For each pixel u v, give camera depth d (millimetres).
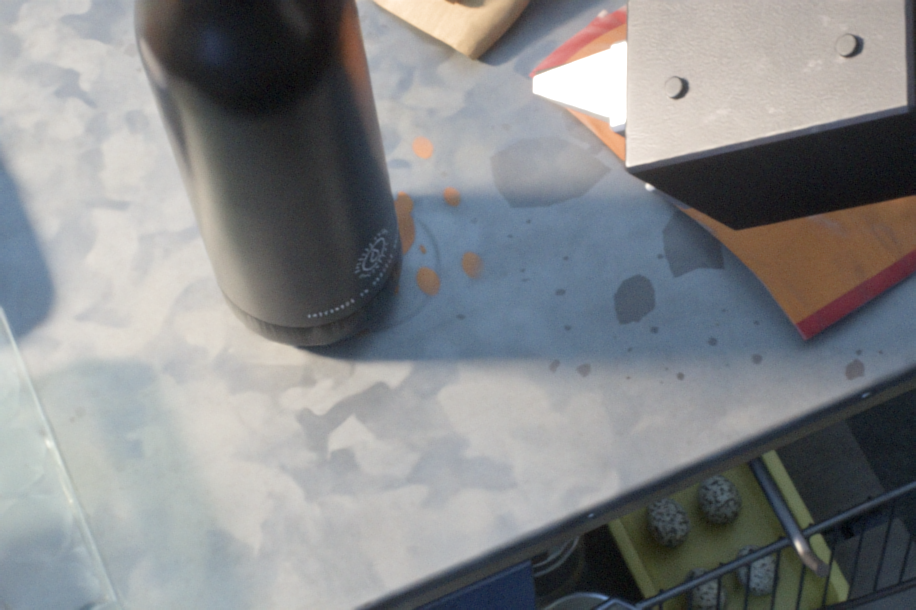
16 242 926
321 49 732
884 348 881
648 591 1403
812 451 1467
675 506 1430
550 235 911
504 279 904
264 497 872
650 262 903
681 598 1427
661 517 1426
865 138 621
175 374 896
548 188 920
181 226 924
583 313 896
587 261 905
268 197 784
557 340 892
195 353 900
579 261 906
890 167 640
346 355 895
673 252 904
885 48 610
